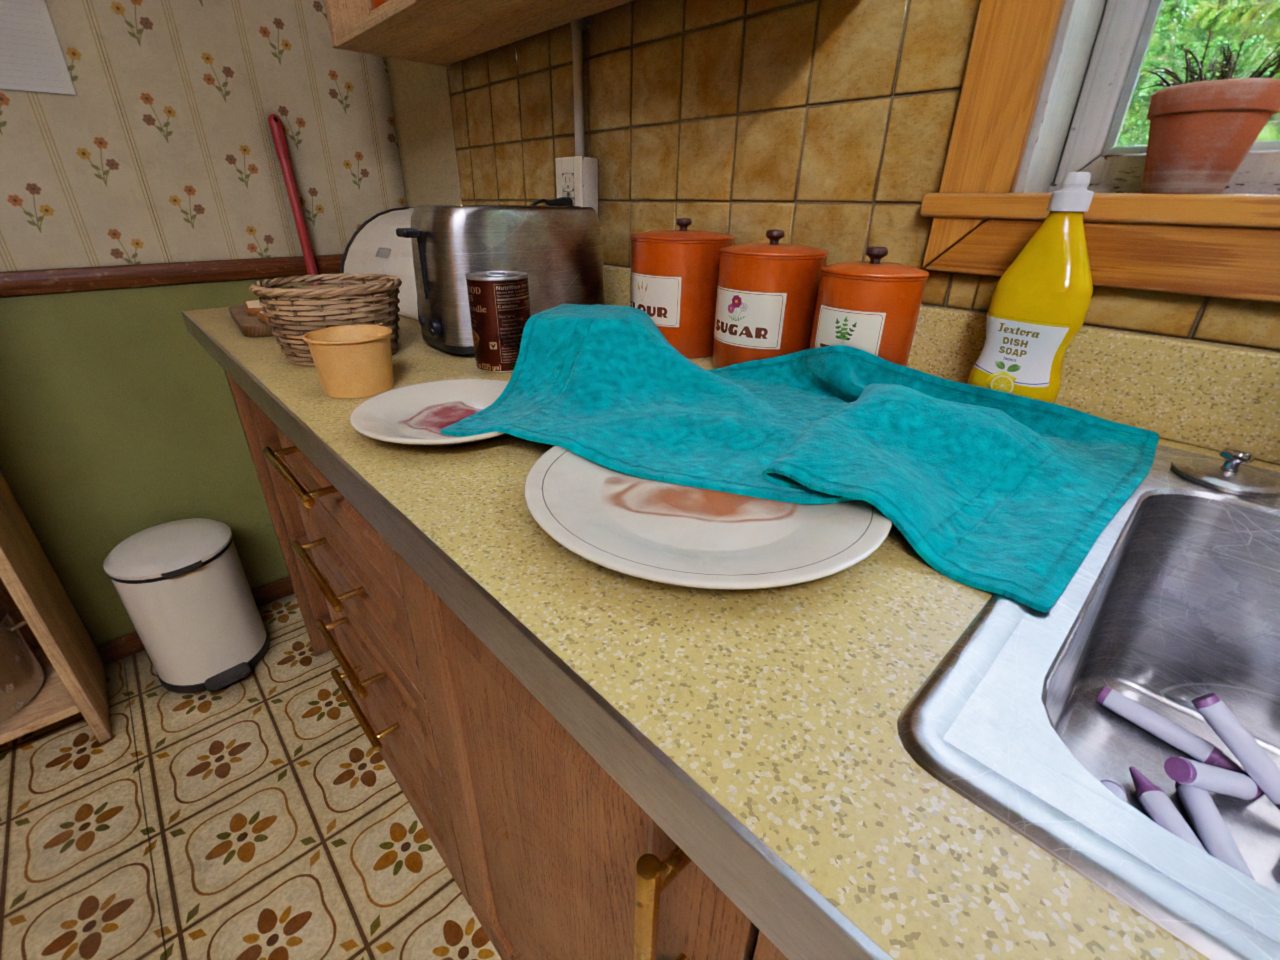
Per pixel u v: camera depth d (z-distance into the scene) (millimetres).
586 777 375
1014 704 237
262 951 897
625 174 953
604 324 560
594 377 532
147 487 1396
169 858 1022
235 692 1377
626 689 245
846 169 687
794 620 288
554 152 1073
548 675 267
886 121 639
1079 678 482
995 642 269
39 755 1207
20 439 1210
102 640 1436
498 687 453
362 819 1097
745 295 652
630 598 302
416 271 781
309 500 630
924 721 227
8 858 1013
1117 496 404
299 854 1035
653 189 918
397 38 1018
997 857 182
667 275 730
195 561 1268
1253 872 344
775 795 202
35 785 1144
